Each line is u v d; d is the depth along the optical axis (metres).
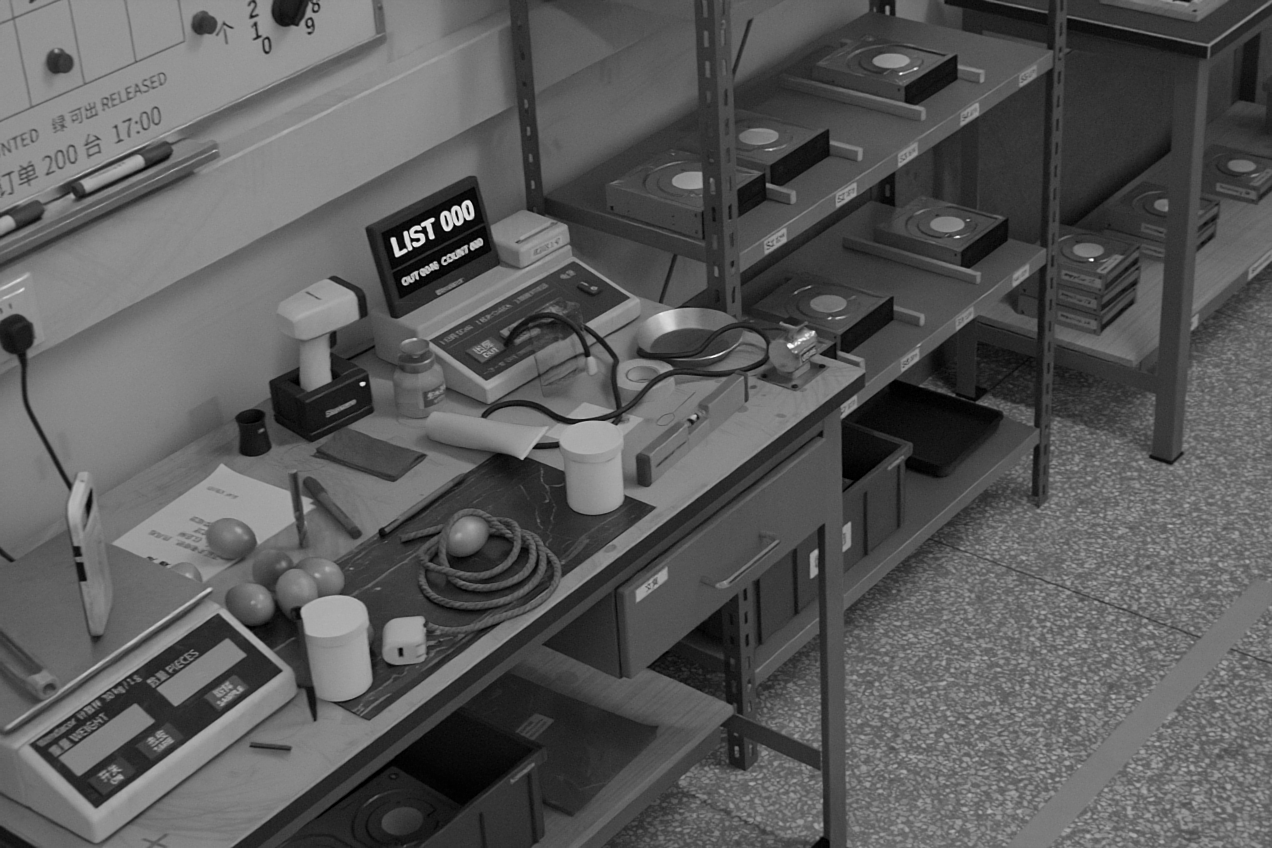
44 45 2.583
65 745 2.237
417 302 2.967
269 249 2.966
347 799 3.125
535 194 3.263
